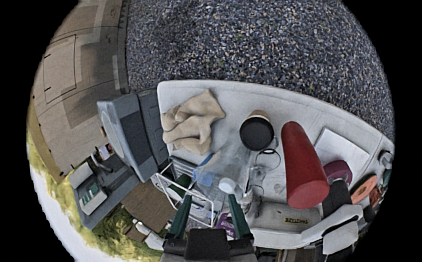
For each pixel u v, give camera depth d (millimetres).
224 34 754
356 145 130
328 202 146
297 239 313
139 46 1164
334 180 167
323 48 413
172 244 67
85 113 964
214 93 297
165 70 1179
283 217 299
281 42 592
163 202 2391
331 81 503
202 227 3842
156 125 664
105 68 1073
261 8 488
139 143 549
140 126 537
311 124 211
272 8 443
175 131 335
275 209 343
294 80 693
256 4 481
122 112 418
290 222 269
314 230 131
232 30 711
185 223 118
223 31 739
